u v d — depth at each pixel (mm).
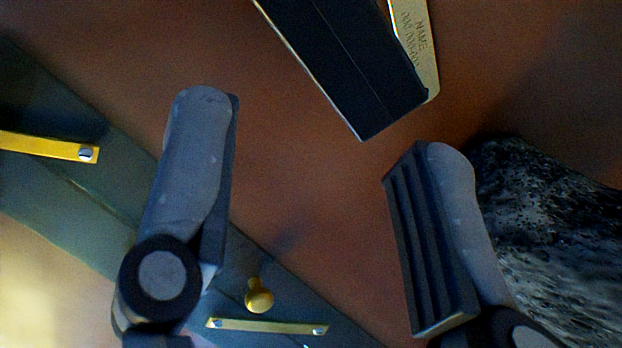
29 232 229
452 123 213
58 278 247
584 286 167
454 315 66
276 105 202
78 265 243
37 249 235
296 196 229
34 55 182
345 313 281
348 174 224
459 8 184
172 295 58
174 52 186
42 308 259
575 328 184
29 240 232
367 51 124
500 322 63
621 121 220
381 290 273
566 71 204
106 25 178
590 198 179
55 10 174
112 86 192
